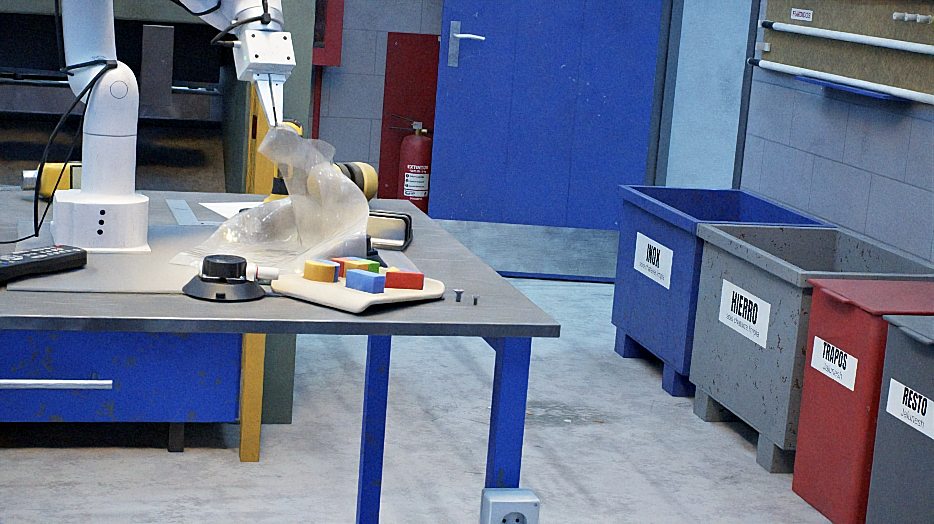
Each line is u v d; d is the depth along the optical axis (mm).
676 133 6956
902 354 3766
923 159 4651
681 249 5141
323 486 4079
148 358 2047
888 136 4852
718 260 4852
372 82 7137
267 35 2392
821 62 5267
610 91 6742
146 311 2035
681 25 6775
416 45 7138
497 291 2319
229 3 2426
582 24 6677
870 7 4954
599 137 6778
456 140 6737
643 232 5477
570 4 6656
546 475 4302
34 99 4489
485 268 2480
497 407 2187
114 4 4310
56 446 4223
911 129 4721
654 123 6837
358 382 5067
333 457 4314
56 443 4247
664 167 6891
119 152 2355
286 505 3922
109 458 4162
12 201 2742
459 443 4522
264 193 4079
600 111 6756
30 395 2019
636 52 6717
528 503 2164
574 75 6718
